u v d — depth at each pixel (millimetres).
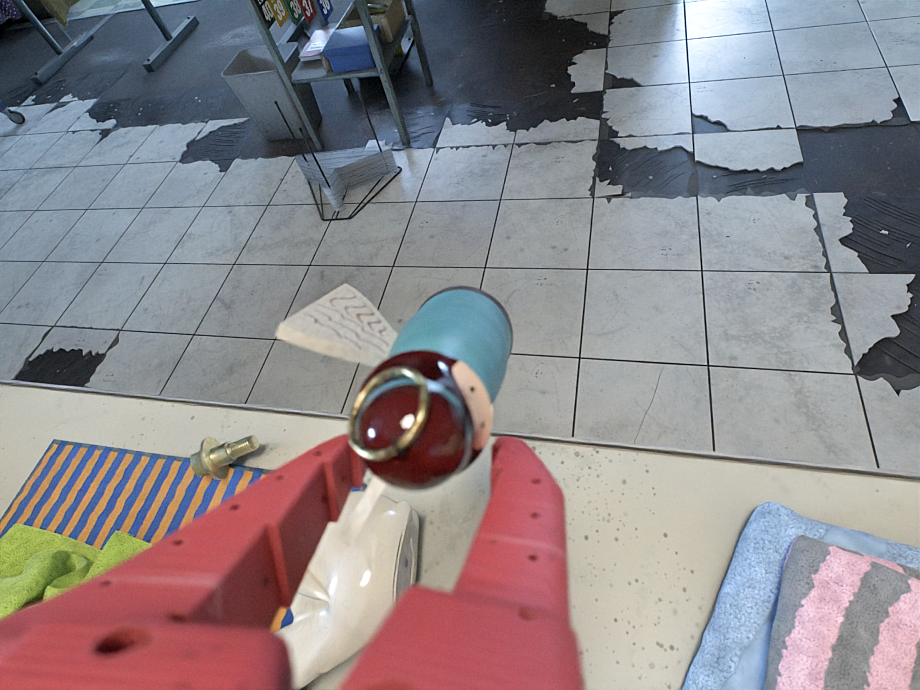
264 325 1752
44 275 2178
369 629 278
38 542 385
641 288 1525
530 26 2557
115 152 2675
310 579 286
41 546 385
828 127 1751
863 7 2086
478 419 91
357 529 108
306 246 1942
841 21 2063
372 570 282
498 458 99
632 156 1867
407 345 113
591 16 2483
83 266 2158
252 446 387
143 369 1749
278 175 2251
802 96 1858
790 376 1285
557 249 1679
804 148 1722
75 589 65
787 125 1790
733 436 1230
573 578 313
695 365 1354
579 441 362
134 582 67
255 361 1668
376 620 278
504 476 92
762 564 273
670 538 314
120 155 2646
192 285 1947
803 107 1825
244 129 2553
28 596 328
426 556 337
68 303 2037
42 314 2030
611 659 286
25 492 431
